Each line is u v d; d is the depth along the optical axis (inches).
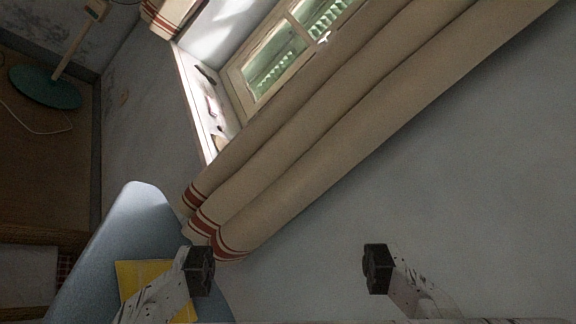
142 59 69.79
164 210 29.25
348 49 23.32
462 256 20.20
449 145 22.82
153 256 24.95
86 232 50.79
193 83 53.53
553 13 21.25
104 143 68.47
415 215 22.80
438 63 19.28
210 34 61.33
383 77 21.86
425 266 21.37
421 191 23.06
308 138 24.07
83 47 80.32
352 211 26.06
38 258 46.40
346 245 25.46
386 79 21.36
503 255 18.90
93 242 22.09
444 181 22.28
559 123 19.18
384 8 22.02
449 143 22.87
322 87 22.94
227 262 29.25
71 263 49.82
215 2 57.32
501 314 18.13
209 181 28.58
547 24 21.27
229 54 66.07
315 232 27.69
